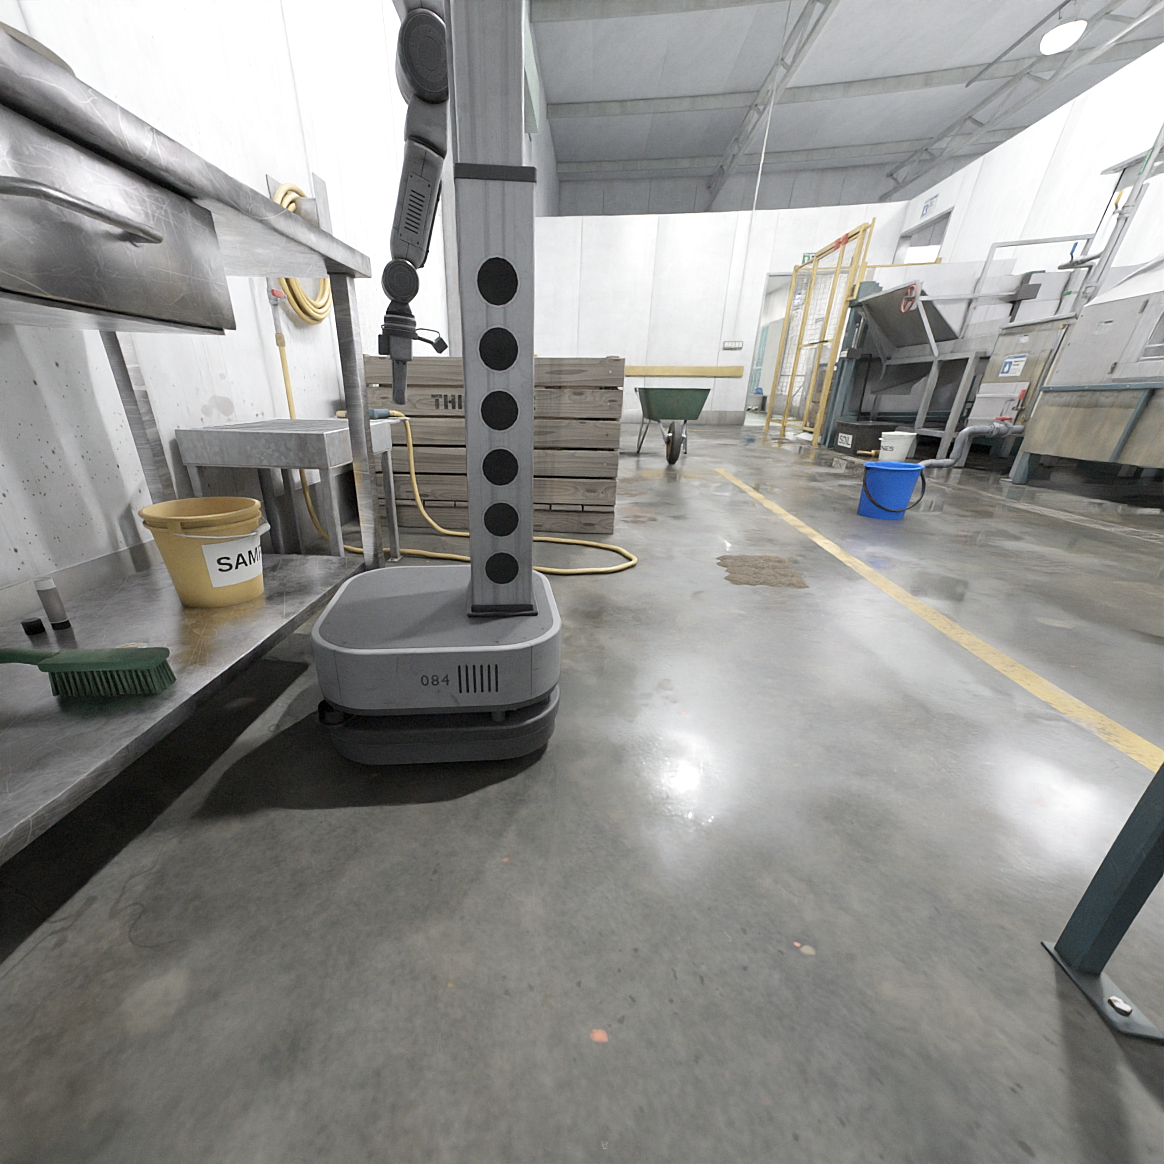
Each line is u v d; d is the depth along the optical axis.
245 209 0.770
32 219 0.520
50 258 0.534
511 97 0.717
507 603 0.985
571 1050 0.574
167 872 0.775
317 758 1.008
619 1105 0.534
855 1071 0.567
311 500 2.317
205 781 0.948
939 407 6.077
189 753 1.018
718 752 1.037
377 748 0.927
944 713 1.171
